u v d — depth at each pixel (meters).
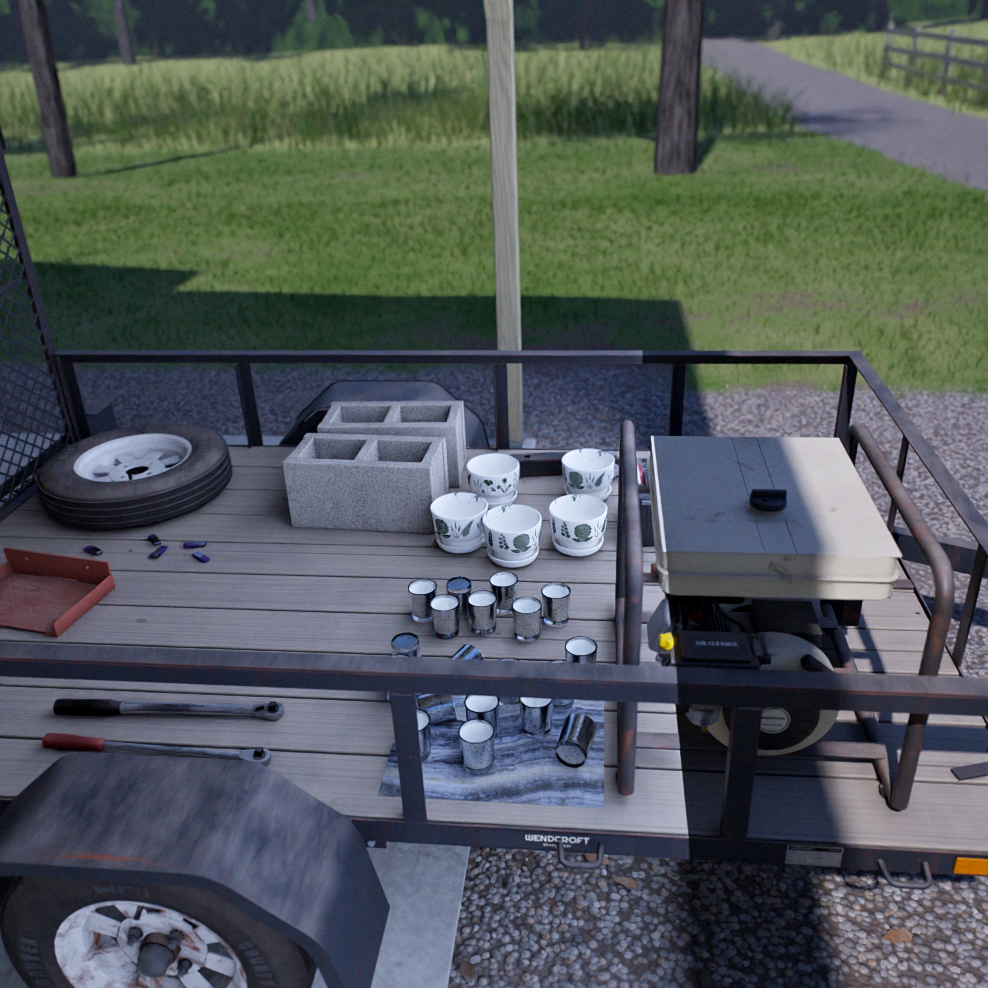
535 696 1.424
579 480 2.513
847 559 1.420
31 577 2.311
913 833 1.522
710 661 1.446
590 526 2.259
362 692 1.887
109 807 1.457
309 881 1.443
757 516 1.531
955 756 1.672
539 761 1.696
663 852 1.550
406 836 1.595
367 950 1.544
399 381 3.107
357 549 2.394
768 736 1.562
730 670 1.408
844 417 2.755
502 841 1.576
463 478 2.739
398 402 2.769
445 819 1.583
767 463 1.705
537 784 1.645
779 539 1.463
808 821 1.552
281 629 2.092
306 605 2.174
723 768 1.666
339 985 1.419
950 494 1.879
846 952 1.804
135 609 2.184
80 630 2.115
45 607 2.189
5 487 2.688
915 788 1.608
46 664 1.497
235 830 1.420
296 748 1.749
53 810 1.456
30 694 1.918
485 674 1.419
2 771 1.722
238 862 1.382
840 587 1.444
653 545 2.351
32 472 2.864
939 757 1.671
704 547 1.450
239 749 1.762
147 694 1.905
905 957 1.791
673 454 1.753
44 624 2.127
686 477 1.666
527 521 2.343
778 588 1.456
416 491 2.399
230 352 2.843
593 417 4.201
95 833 1.411
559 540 2.323
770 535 1.475
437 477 2.467
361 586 2.239
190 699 1.886
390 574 2.282
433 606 2.043
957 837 1.512
